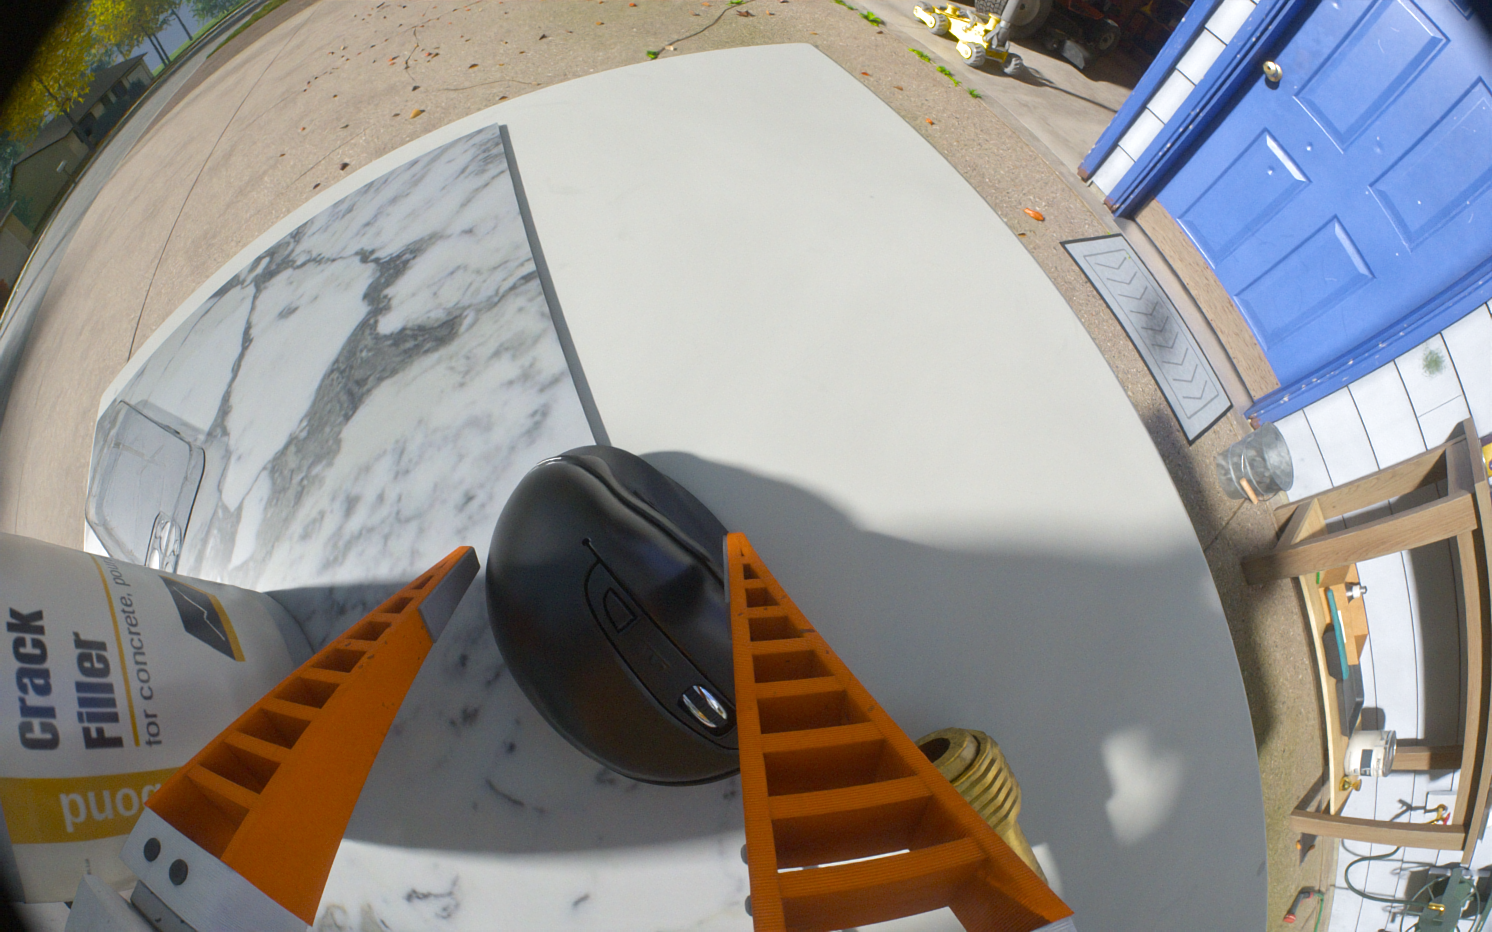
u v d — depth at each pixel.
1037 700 0.139
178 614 0.060
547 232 0.168
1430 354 0.403
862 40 1.528
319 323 0.145
